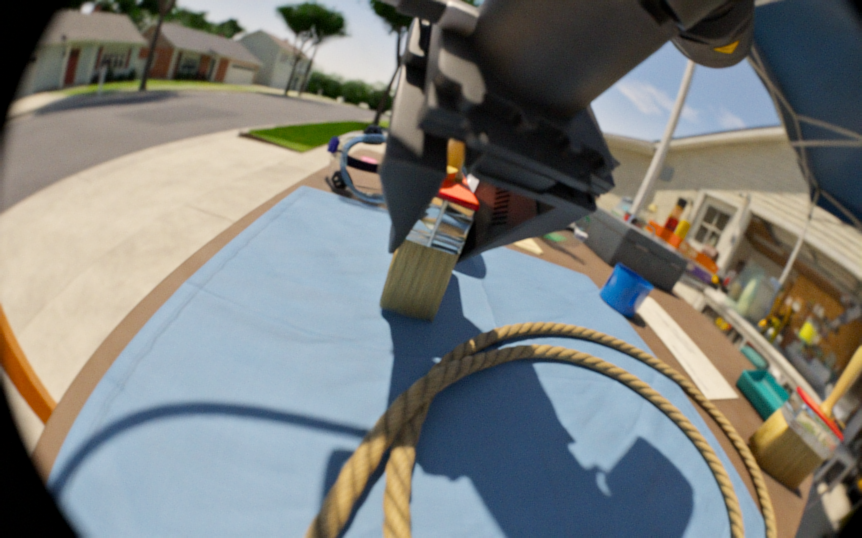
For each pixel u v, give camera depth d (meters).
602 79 0.073
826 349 2.774
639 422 0.145
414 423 0.097
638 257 0.515
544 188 0.098
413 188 0.095
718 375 0.251
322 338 0.126
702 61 0.088
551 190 0.101
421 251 0.148
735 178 3.499
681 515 0.077
